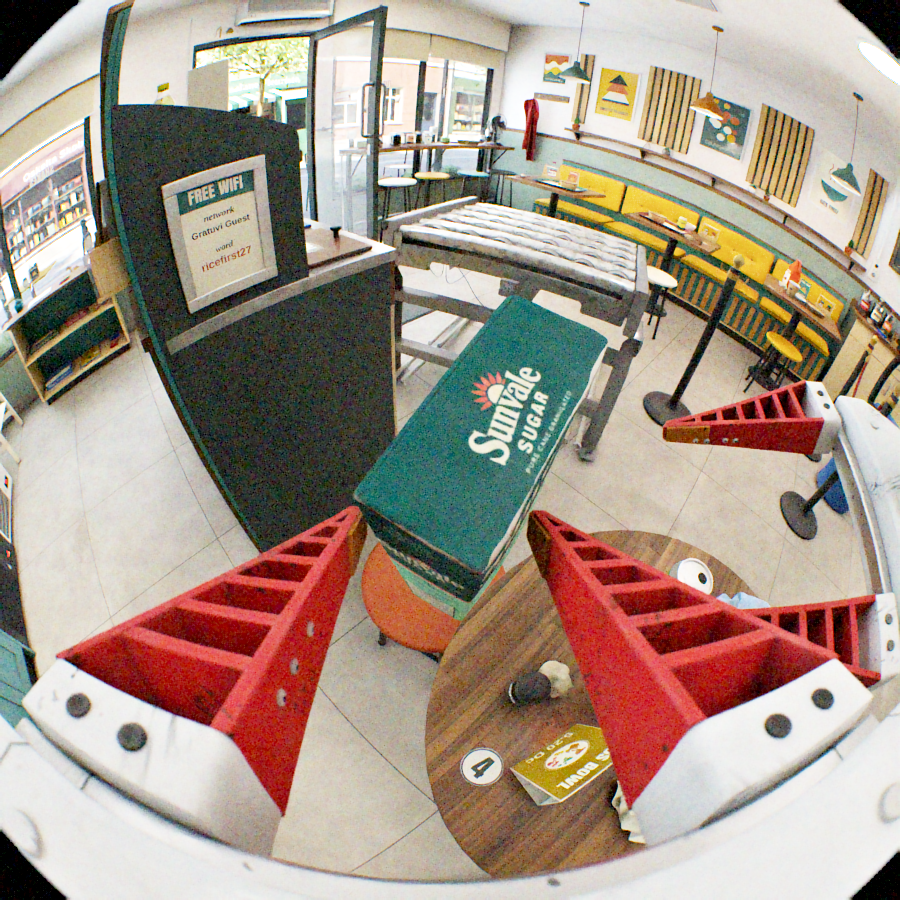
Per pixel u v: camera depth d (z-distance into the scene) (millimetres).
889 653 55
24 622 785
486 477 99
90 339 1916
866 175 1107
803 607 90
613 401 1494
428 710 403
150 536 1235
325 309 795
